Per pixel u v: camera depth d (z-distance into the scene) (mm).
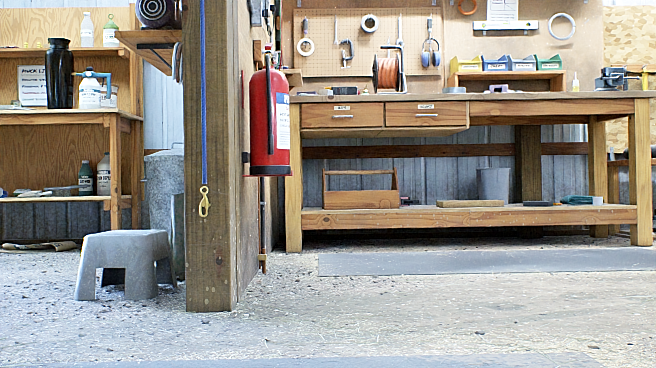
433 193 4536
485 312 1898
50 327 1794
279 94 2282
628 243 3904
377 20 4265
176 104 4517
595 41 4363
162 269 2541
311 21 4317
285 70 3095
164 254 2410
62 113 3795
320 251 3735
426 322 1774
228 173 1959
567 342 1528
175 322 1833
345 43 4318
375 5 4346
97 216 4499
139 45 2255
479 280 2521
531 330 1659
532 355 1410
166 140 4529
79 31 4319
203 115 1918
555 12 4362
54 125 4310
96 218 4499
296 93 4332
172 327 1770
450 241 4241
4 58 4310
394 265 3012
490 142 4540
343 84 4337
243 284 2294
